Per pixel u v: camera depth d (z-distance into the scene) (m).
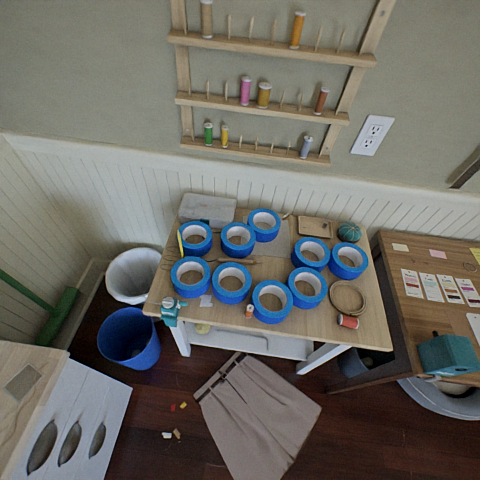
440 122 0.648
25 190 0.971
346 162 0.774
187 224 0.833
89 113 0.754
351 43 0.545
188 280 0.770
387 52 0.549
